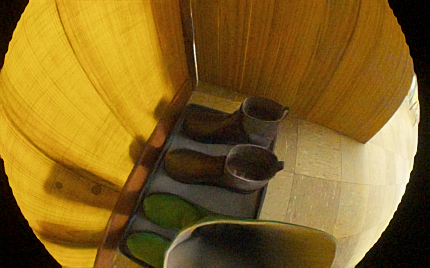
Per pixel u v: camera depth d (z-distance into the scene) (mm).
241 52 476
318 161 443
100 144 249
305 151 471
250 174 402
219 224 326
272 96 555
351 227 251
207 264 125
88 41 168
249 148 311
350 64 295
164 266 63
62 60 133
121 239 293
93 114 221
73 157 186
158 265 221
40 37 79
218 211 376
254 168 390
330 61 334
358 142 460
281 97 536
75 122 184
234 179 288
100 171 257
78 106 185
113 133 283
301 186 401
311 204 358
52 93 130
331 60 330
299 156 463
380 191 279
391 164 328
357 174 377
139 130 379
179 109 554
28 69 77
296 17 302
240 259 159
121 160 323
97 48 190
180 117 546
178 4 359
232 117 412
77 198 186
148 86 366
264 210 372
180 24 411
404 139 363
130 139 345
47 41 95
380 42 170
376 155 397
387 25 105
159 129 448
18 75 59
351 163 412
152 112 416
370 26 169
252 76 531
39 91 106
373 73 250
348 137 482
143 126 389
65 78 148
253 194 400
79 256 130
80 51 160
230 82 603
